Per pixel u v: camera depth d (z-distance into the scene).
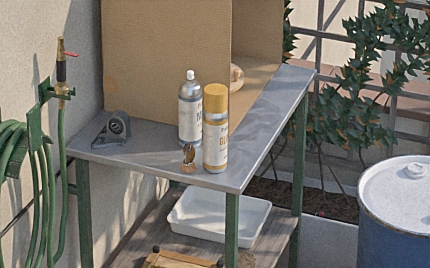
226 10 2.734
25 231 2.756
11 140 2.425
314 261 3.659
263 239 3.356
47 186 2.678
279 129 2.949
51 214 2.681
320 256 3.639
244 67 3.271
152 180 3.597
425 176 2.943
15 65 2.561
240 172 2.736
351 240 3.559
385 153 3.740
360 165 3.738
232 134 2.910
